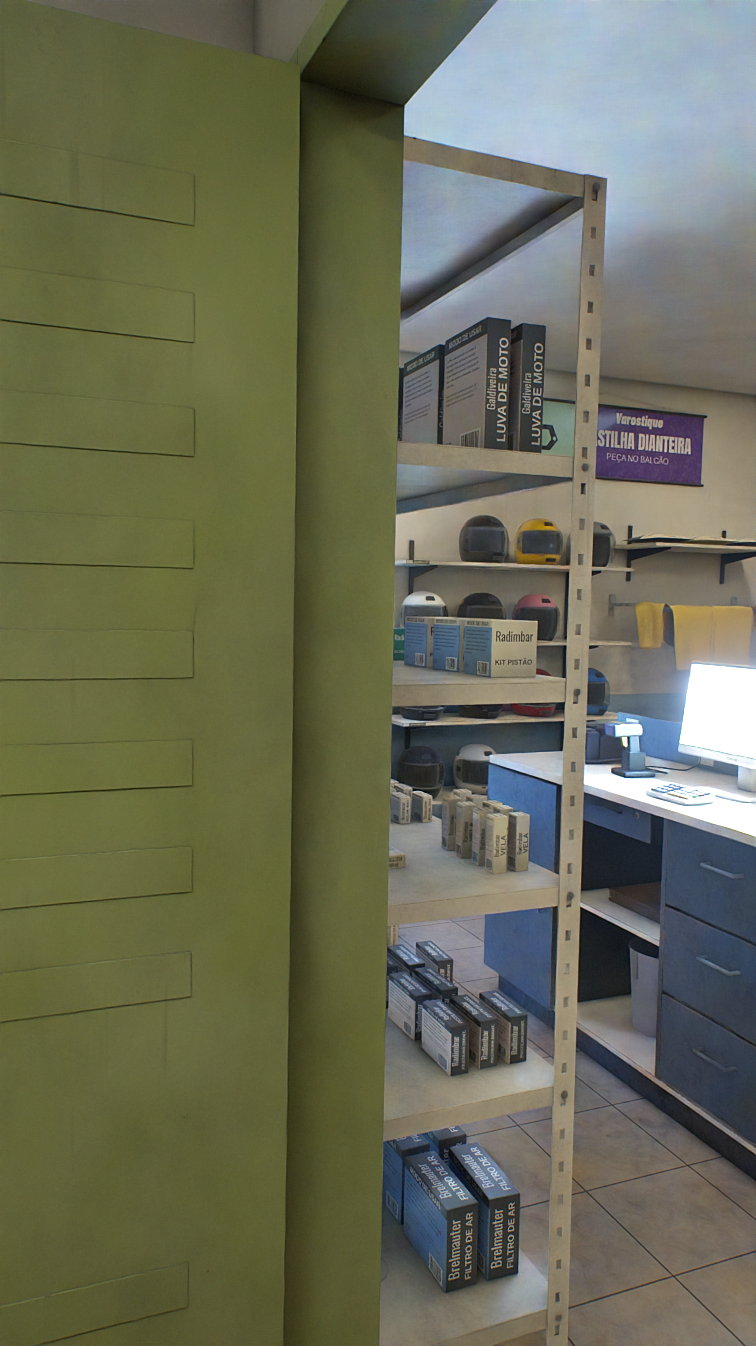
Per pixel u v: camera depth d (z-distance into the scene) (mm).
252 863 1056
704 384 5601
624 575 5605
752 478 5912
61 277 942
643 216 3221
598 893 3342
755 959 2507
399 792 1826
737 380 5494
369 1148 1177
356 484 1106
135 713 999
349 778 1130
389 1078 1443
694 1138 2772
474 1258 1500
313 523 1090
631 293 4003
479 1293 1486
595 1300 2126
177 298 982
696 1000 2711
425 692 1303
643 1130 2806
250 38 1206
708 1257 2274
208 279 992
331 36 965
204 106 979
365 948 1155
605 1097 2987
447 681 1348
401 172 1099
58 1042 998
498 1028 1523
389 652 1138
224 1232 1077
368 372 1101
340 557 1105
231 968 1057
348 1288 1180
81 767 983
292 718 1060
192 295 987
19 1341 1006
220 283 997
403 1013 1600
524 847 1481
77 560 966
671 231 3346
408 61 1006
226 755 1037
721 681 3080
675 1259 2264
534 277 3825
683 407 5674
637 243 3458
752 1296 2153
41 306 937
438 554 5133
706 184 2977
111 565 979
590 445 1371
